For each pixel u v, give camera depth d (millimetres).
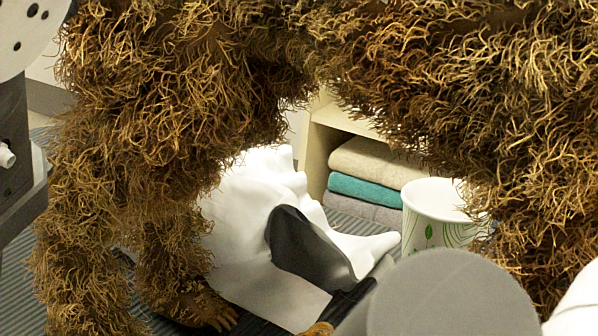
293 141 2965
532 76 516
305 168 2546
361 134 2442
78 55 606
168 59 611
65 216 708
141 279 842
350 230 1020
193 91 608
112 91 628
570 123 498
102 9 594
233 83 622
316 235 844
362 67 571
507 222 532
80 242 719
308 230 852
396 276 191
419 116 547
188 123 614
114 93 625
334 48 570
